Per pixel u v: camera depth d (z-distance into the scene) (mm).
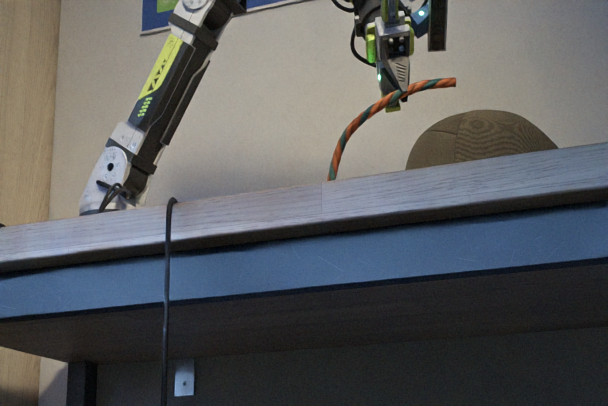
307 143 1856
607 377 1561
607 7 1694
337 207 1027
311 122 1863
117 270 1155
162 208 1109
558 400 1581
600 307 1434
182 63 1495
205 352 1782
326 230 1055
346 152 1821
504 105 1725
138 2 2083
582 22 1705
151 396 1862
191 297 1110
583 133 1662
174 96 1518
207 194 1914
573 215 968
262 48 1940
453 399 1645
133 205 1546
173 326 1551
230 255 1103
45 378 1962
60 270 1186
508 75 1735
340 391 1723
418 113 1784
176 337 1641
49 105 2083
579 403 1568
